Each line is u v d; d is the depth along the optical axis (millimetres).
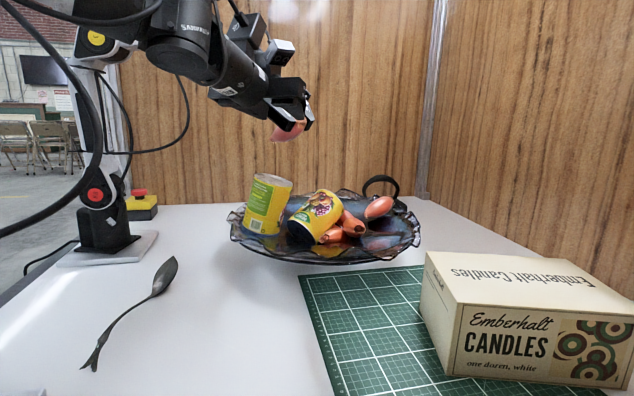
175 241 725
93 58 553
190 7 297
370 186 1122
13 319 451
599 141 576
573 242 627
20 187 4162
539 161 695
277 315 474
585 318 336
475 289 369
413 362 388
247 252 678
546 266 430
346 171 1089
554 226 665
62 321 449
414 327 451
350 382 357
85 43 540
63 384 348
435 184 1082
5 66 7986
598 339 341
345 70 1004
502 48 786
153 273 584
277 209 590
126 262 619
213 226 822
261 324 453
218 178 1004
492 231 835
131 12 266
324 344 414
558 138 651
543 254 692
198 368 374
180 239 737
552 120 663
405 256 678
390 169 1122
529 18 710
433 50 1022
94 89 586
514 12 748
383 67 1028
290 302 506
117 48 562
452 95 980
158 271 552
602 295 363
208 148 975
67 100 8427
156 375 363
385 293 534
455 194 979
